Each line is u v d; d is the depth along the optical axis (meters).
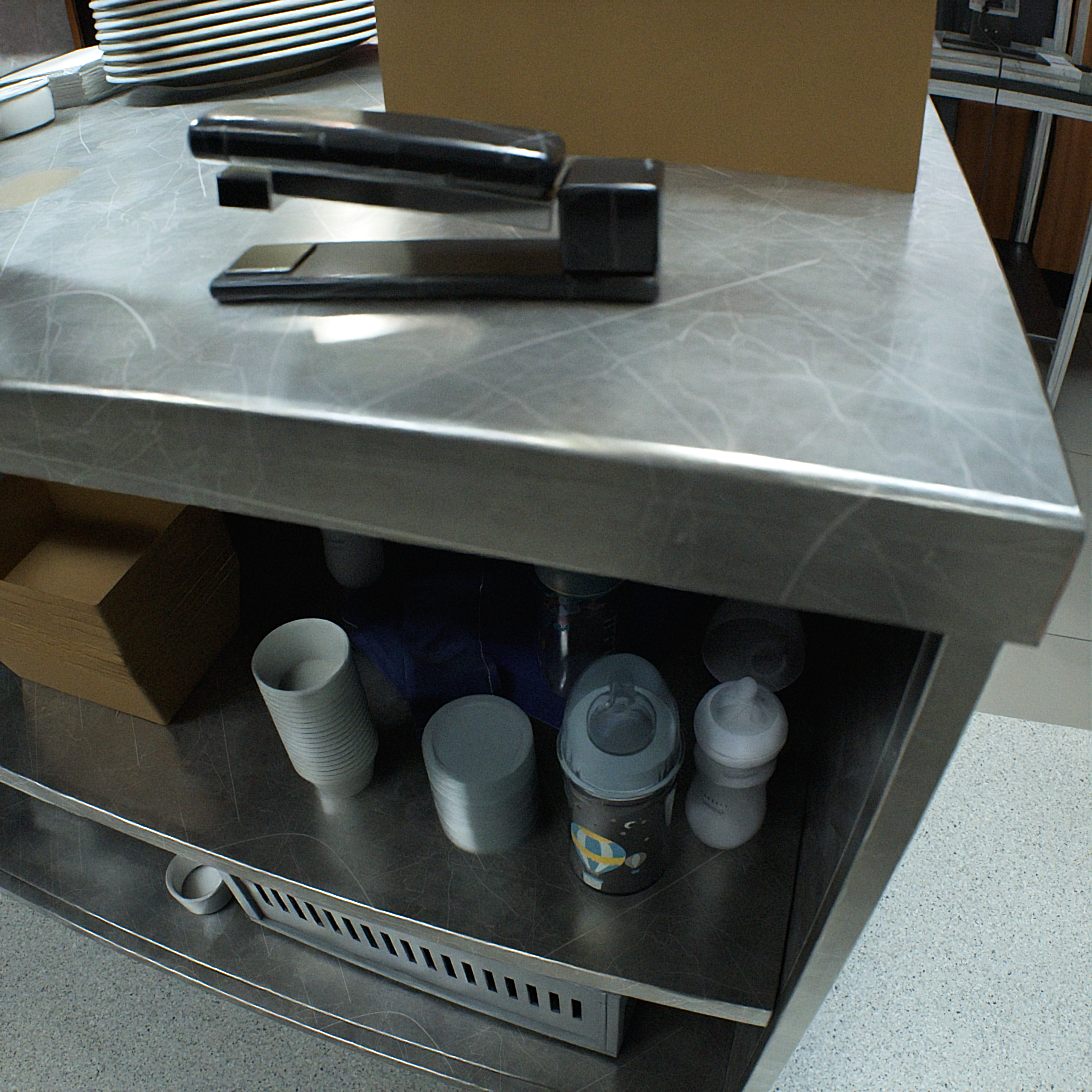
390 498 0.226
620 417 0.204
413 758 0.592
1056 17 1.696
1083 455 1.701
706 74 0.335
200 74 0.588
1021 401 0.204
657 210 0.235
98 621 0.527
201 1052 0.895
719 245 0.287
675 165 0.364
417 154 0.233
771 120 0.338
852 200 0.324
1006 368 0.217
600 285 0.250
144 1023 0.919
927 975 0.923
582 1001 0.663
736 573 0.207
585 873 0.495
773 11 0.307
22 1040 0.889
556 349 0.232
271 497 0.240
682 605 0.690
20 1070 0.859
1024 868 1.013
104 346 0.257
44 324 0.278
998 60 1.315
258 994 0.784
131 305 0.281
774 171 0.352
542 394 0.214
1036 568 0.178
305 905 0.749
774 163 0.349
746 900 0.497
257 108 0.246
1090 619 1.339
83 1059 0.878
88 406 0.240
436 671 0.630
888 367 0.218
